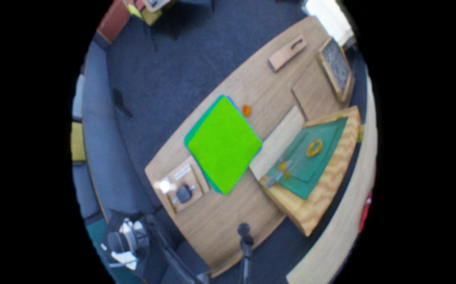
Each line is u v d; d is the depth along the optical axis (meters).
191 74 1.575
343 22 1.217
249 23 1.595
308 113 0.637
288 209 0.294
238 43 1.585
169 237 1.447
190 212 0.644
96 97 1.094
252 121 0.655
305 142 0.480
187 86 1.571
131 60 1.591
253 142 0.646
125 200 1.078
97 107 1.087
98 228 0.461
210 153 0.646
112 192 0.924
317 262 0.127
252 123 0.654
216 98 0.658
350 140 0.229
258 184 0.647
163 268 0.990
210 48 1.584
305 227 0.225
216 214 0.643
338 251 0.126
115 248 0.181
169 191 0.629
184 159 0.651
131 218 0.269
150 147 1.553
